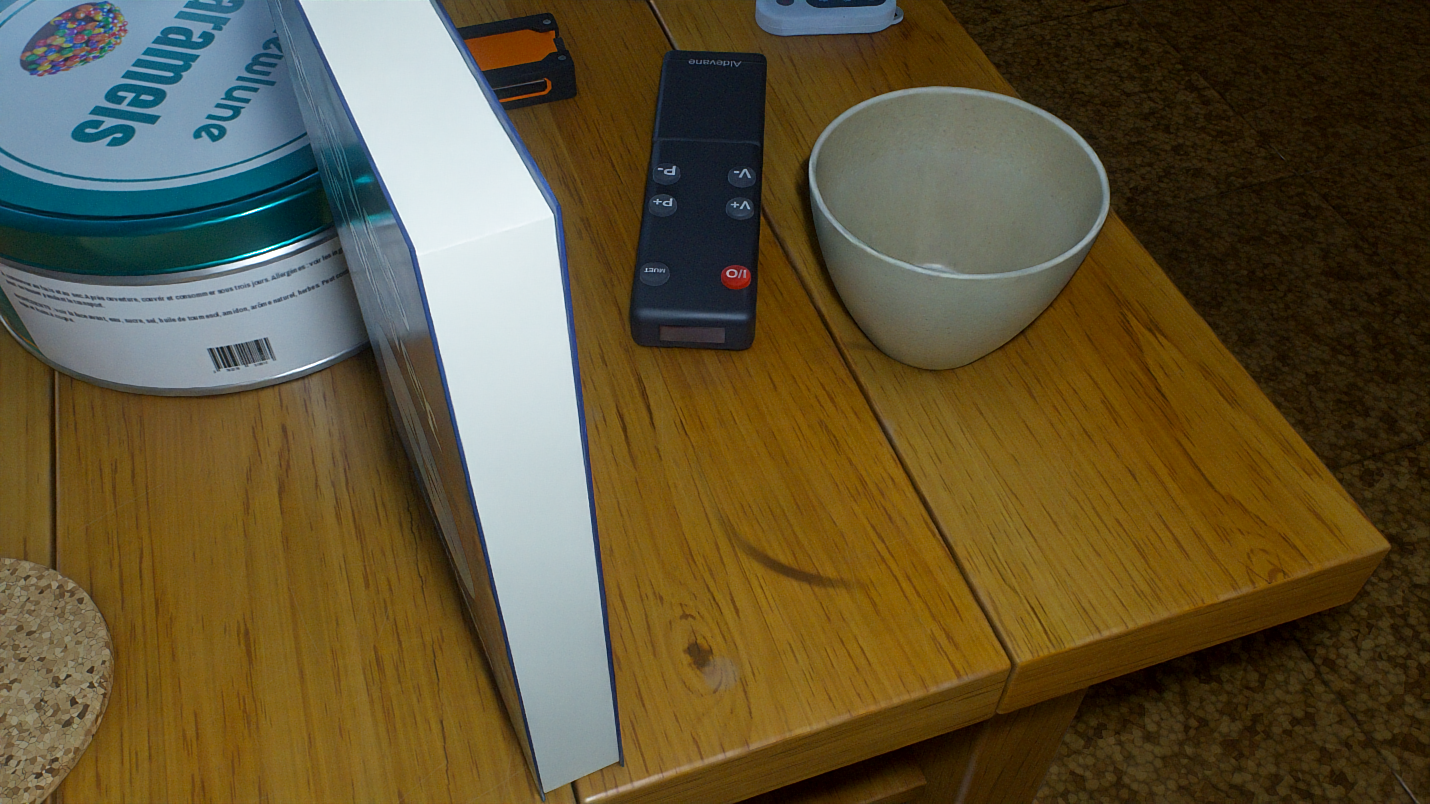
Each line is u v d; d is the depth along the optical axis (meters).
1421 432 0.987
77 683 0.373
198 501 0.422
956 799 0.606
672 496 0.425
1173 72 1.289
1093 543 0.414
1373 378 1.023
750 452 0.437
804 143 0.547
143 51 0.453
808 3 0.597
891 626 0.393
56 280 0.412
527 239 0.205
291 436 0.440
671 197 0.490
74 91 0.437
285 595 0.399
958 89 0.455
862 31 0.599
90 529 0.415
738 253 0.473
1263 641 0.867
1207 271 1.102
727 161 0.508
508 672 0.310
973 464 0.434
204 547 0.411
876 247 0.481
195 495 0.424
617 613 0.396
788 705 0.376
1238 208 1.155
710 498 0.424
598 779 0.361
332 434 0.441
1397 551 0.916
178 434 0.441
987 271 0.481
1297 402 1.006
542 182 0.206
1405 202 1.162
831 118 0.559
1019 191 0.465
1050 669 0.396
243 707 0.374
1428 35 1.331
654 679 0.381
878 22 0.596
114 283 0.408
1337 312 1.070
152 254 0.399
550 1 0.617
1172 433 0.444
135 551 0.409
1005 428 0.445
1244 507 0.424
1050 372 0.462
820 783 0.642
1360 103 1.257
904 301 0.408
